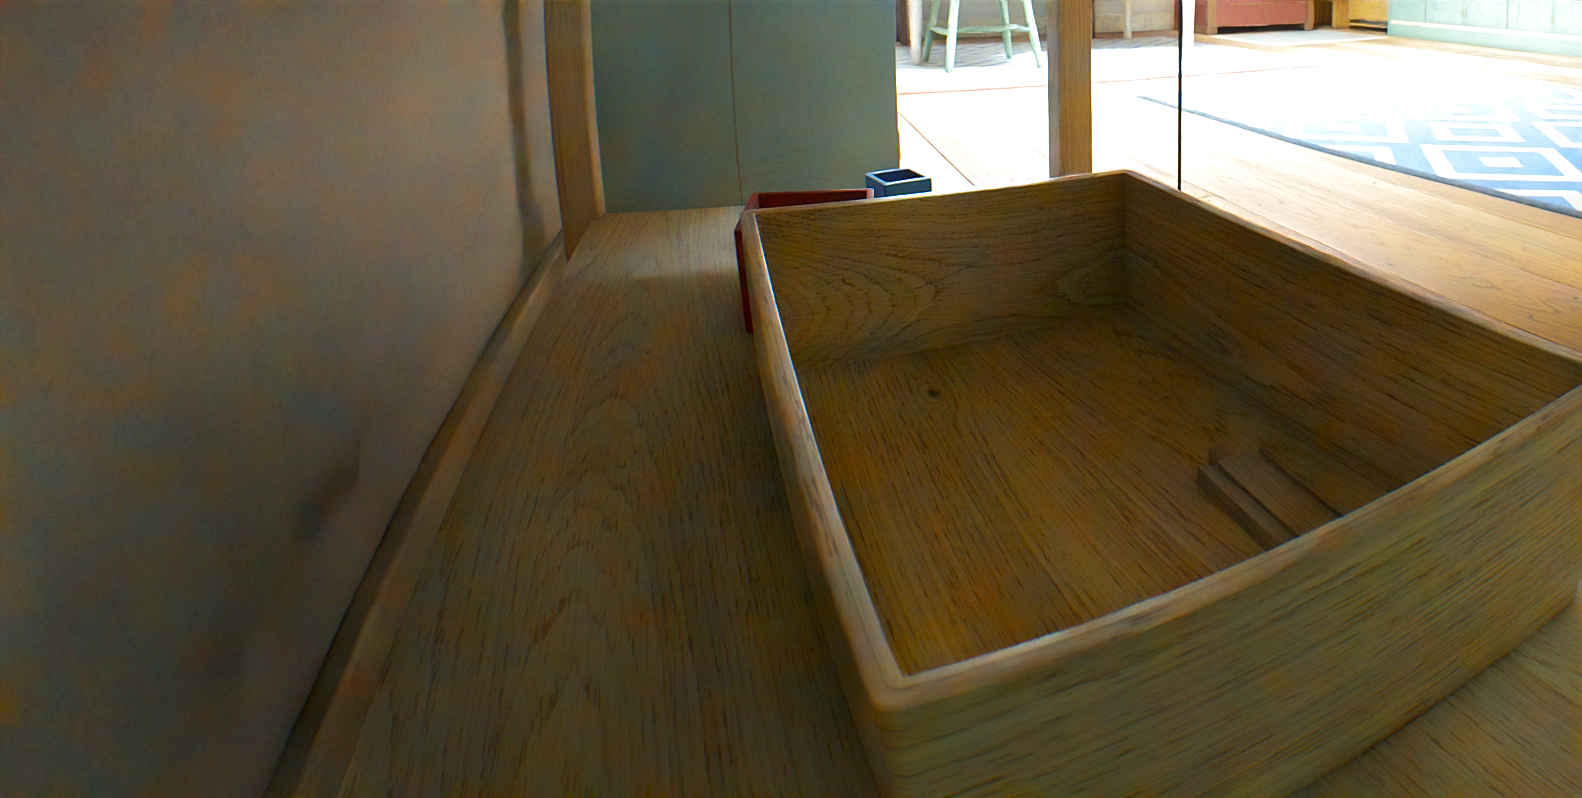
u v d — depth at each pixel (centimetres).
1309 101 254.5
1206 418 44.6
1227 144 197.2
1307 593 18.7
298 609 19.1
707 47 100.9
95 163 14.2
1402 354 36.4
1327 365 41.0
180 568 13.2
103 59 15.0
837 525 19.1
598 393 42.3
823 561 17.6
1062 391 47.6
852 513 33.9
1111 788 15.8
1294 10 522.4
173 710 10.0
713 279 63.3
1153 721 16.3
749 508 34.0
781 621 26.6
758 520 33.2
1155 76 311.6
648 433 39.1
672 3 98.5
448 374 44.7
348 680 19.0
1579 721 20.9
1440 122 217.3
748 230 43.4
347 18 35.9
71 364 11.3
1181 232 53.5
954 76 306.7
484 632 21.2
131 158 16.2
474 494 29.6
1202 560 31.9
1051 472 38.8
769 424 42.2
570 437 37.0
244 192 23.8
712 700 21.5
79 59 13.8
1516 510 23.7
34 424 9.2
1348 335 39.7
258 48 26.0
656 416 41.0
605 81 94.5
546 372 43.5
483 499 29.5
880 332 51.0
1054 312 57.6
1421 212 139.3
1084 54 101.2
